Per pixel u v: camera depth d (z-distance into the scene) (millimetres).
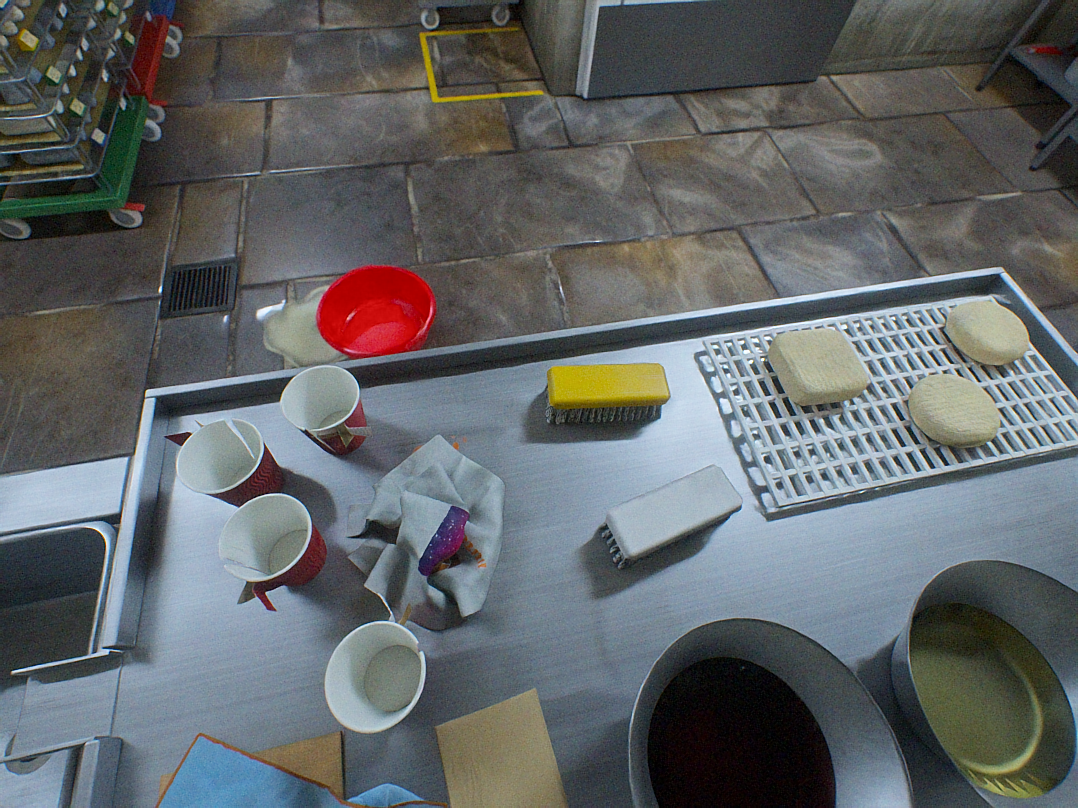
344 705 475
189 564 599
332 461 669
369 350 1816
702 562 626
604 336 762
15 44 1626
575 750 527
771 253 2152
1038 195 2421
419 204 2202
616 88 2602
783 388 736
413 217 2170
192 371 1748
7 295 1869
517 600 595
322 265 2007
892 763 452
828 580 623
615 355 772
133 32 2519
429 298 1771
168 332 1822
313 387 645
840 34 2693
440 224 2147
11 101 1642
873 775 463
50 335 1793
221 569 597
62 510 662
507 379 742
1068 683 538
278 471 630
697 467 688
